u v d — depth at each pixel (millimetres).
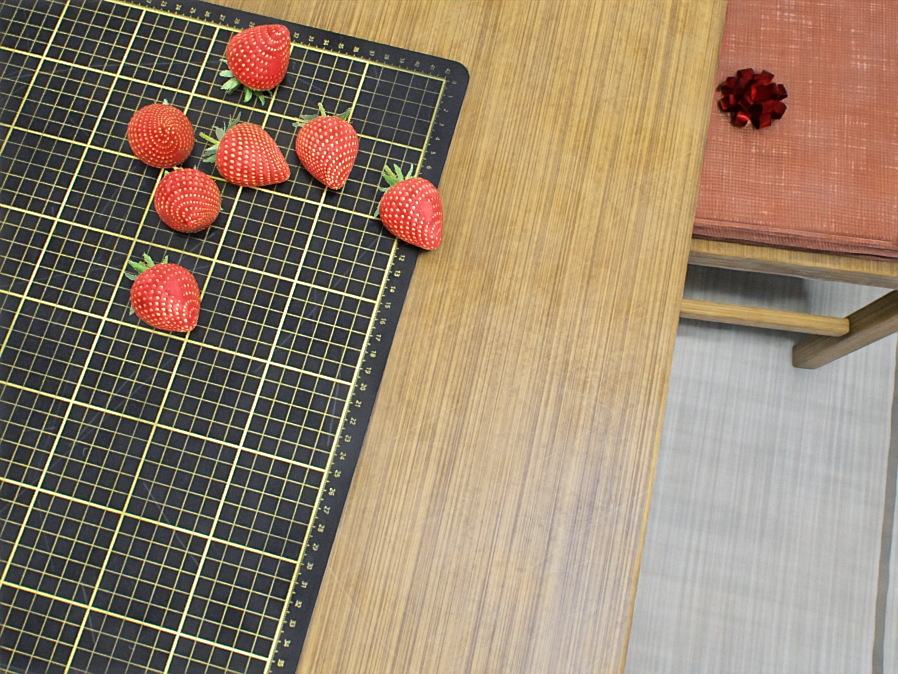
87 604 436
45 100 514
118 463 455
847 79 822
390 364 472
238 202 496
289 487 452
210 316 477
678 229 494
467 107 515
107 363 470
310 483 452
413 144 506
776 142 805
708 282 1274
